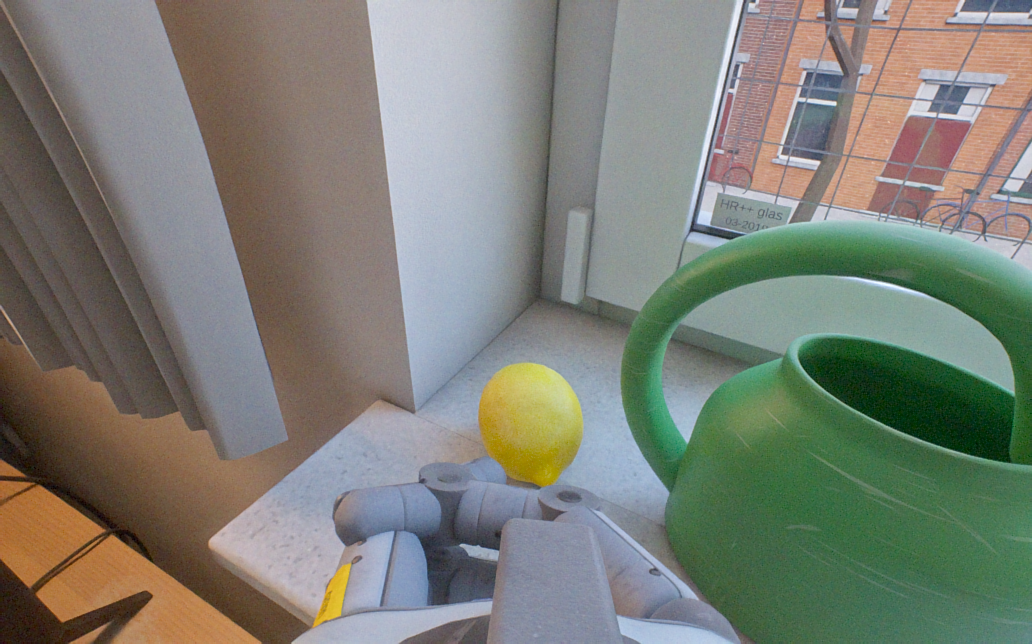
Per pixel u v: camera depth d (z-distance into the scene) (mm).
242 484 565
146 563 615
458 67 269
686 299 209
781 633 209
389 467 294
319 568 242
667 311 217
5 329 337
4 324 335
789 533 188
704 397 362
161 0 261
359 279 296
